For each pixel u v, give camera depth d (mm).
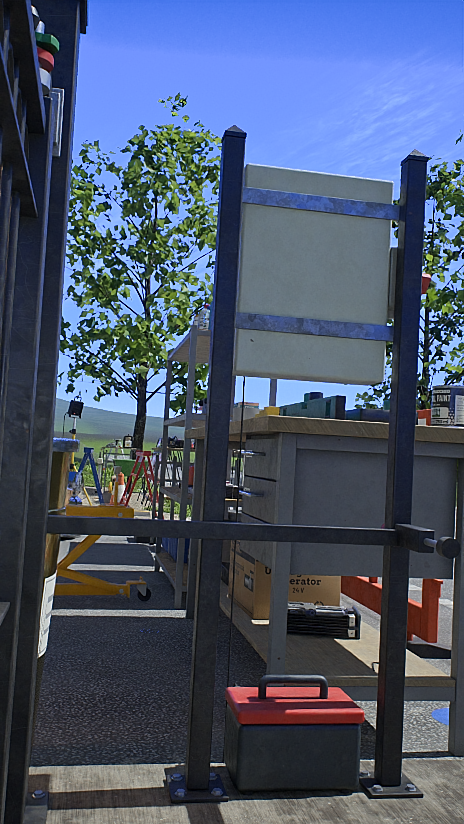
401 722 1448
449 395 2167
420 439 2076
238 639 3273
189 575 3624
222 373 1414
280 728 1392
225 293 1422
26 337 1070
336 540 1419
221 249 1424
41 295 1109
